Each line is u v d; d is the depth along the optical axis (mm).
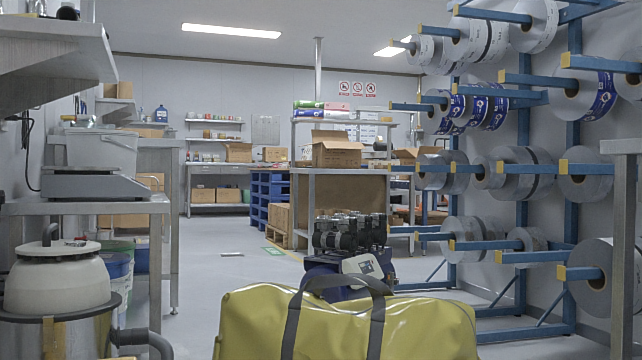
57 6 2626
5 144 1682
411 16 5783
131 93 4811
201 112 8129
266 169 5568
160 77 7931
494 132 2873
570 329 2288
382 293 1607
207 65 8142
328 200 4728
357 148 4187
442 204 7833
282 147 7943
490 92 2326
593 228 2231
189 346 2106
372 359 1437
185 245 4863
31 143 2058
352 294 2288
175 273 2559
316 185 4678
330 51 7538
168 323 2414
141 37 6855
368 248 2451
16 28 1017
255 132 8384
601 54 2197
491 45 2593
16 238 1617
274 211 5147
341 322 1508
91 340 1341
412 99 9243
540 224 2533
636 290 1625
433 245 5055
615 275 1431
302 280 2323
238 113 8306
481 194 2982
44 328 1265
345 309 1680
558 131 2425
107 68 1392
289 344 1518
